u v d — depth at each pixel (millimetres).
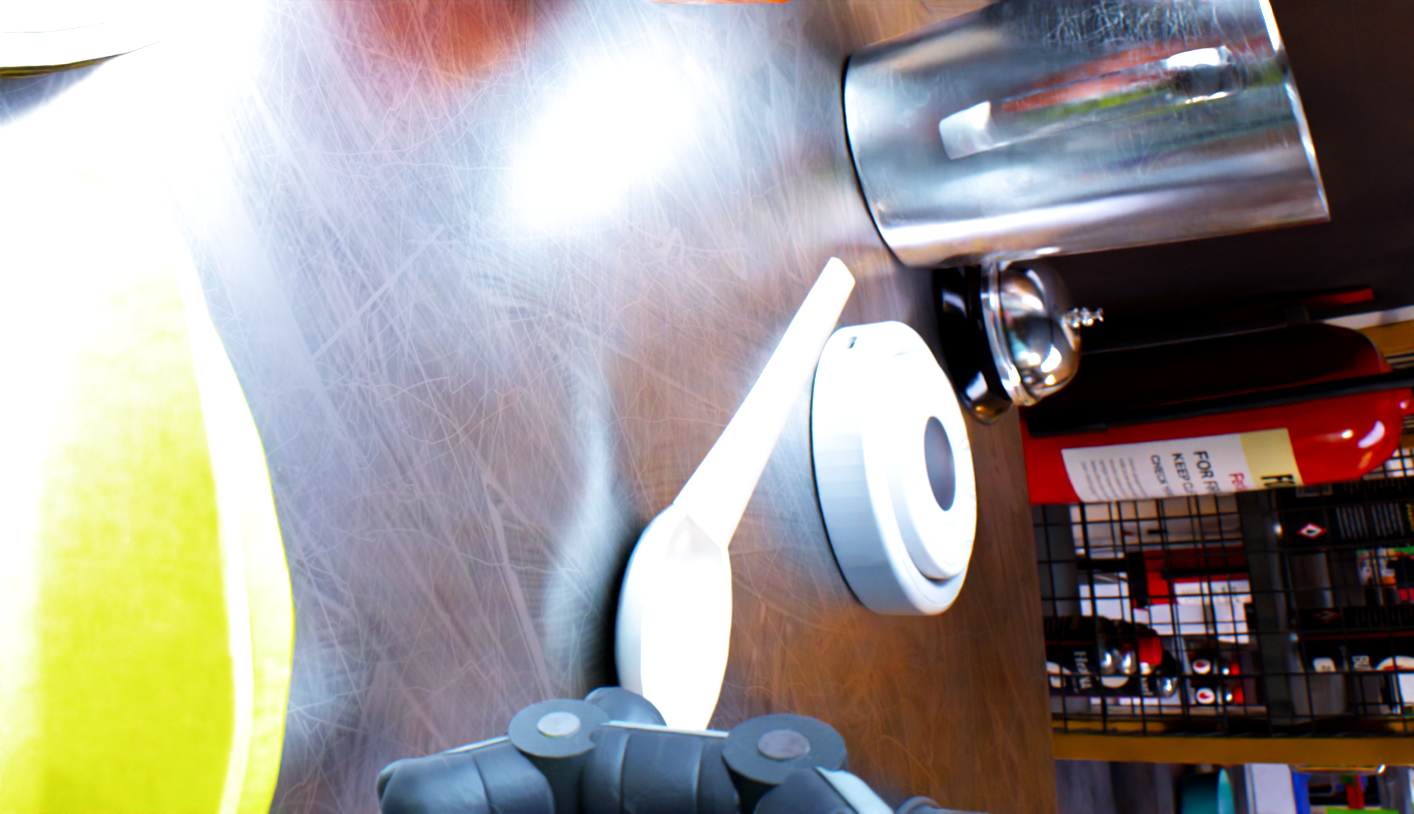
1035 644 472
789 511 346
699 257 350
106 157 211
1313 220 365
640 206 334
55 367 145
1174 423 977
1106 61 391
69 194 160
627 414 300
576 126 322
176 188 220
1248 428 931
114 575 132
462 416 256
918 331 463
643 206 335
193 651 123
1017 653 454
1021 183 413
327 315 237
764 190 395
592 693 219
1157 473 989
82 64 185
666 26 378
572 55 332
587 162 321
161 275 144
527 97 310
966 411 480
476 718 232
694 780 154
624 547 283
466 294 269
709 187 367
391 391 243
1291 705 967
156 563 129
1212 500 2025
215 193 226
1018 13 432
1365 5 563
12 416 142
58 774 128
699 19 397
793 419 364
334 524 222
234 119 235
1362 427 870
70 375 144
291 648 149
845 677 343
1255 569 1029
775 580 329
